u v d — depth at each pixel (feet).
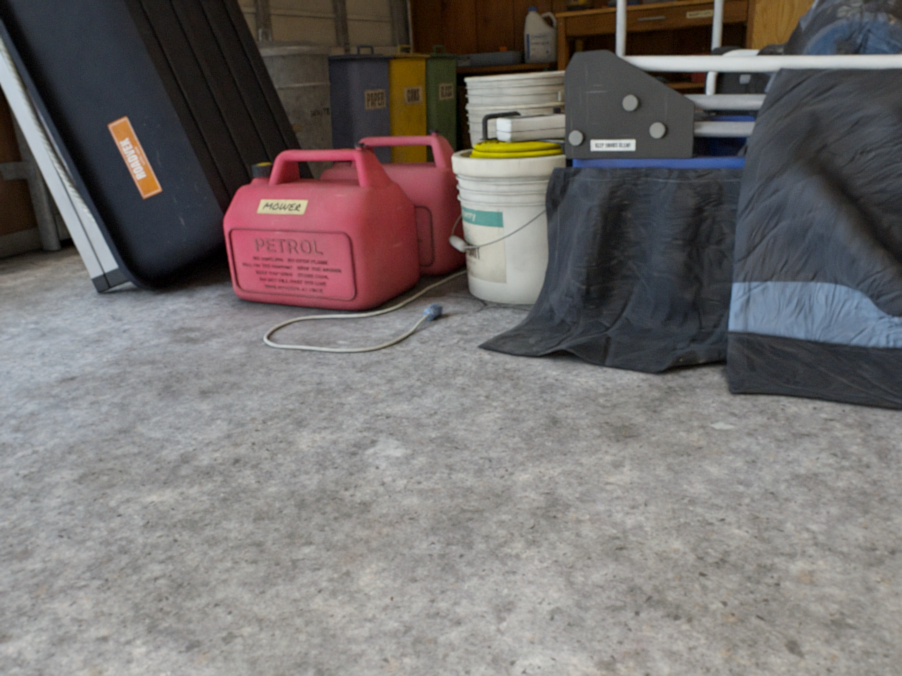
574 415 3.417
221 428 3.520
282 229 5.139
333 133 9.876
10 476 3.202
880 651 1.980
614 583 2.300
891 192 3.518
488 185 4.878
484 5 14.361
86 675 2.076
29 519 2.865
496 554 2.473
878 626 2.065
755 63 3.687
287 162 5.392
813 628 2.072
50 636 2.235
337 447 3.264
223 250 6.578
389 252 5.208
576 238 4.326
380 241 5.092
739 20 11.577
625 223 4.271
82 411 3.814
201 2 6.051
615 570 2.358
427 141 5.888
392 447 3.232
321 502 2.846
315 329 4.840
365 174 5.054
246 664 2.075
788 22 11.061
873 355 3.579
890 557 2.339
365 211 4.951
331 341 4.597
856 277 3.469
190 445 3.372
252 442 3.361
